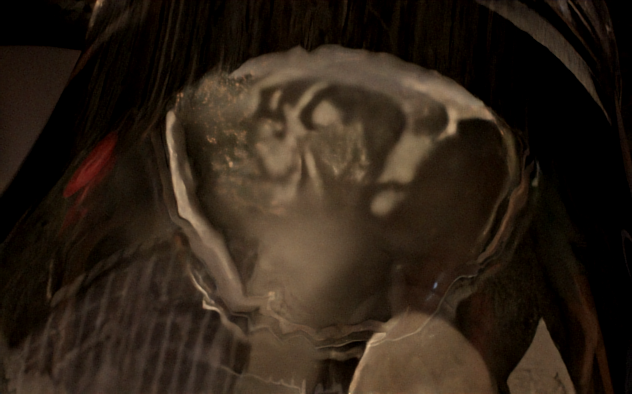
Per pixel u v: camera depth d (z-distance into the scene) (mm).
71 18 498
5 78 490
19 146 474
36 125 480
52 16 496
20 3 490
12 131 478
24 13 494
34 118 482
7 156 472
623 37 542
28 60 496
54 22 498
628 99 565
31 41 502
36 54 498
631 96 564
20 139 476
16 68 493
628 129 576
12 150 473
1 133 477
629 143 582
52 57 499
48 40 503
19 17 494
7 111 482
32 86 489
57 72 495
